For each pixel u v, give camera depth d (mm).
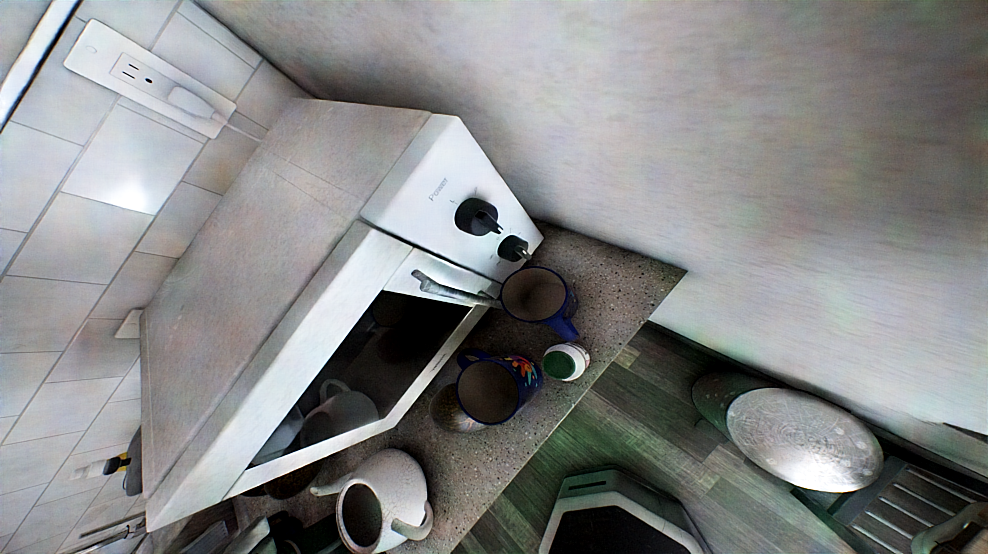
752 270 236
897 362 266
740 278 264
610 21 104
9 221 290
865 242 144
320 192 222
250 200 296
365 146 210
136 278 388
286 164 278
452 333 360
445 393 316
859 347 277
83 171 304
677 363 982
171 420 223
